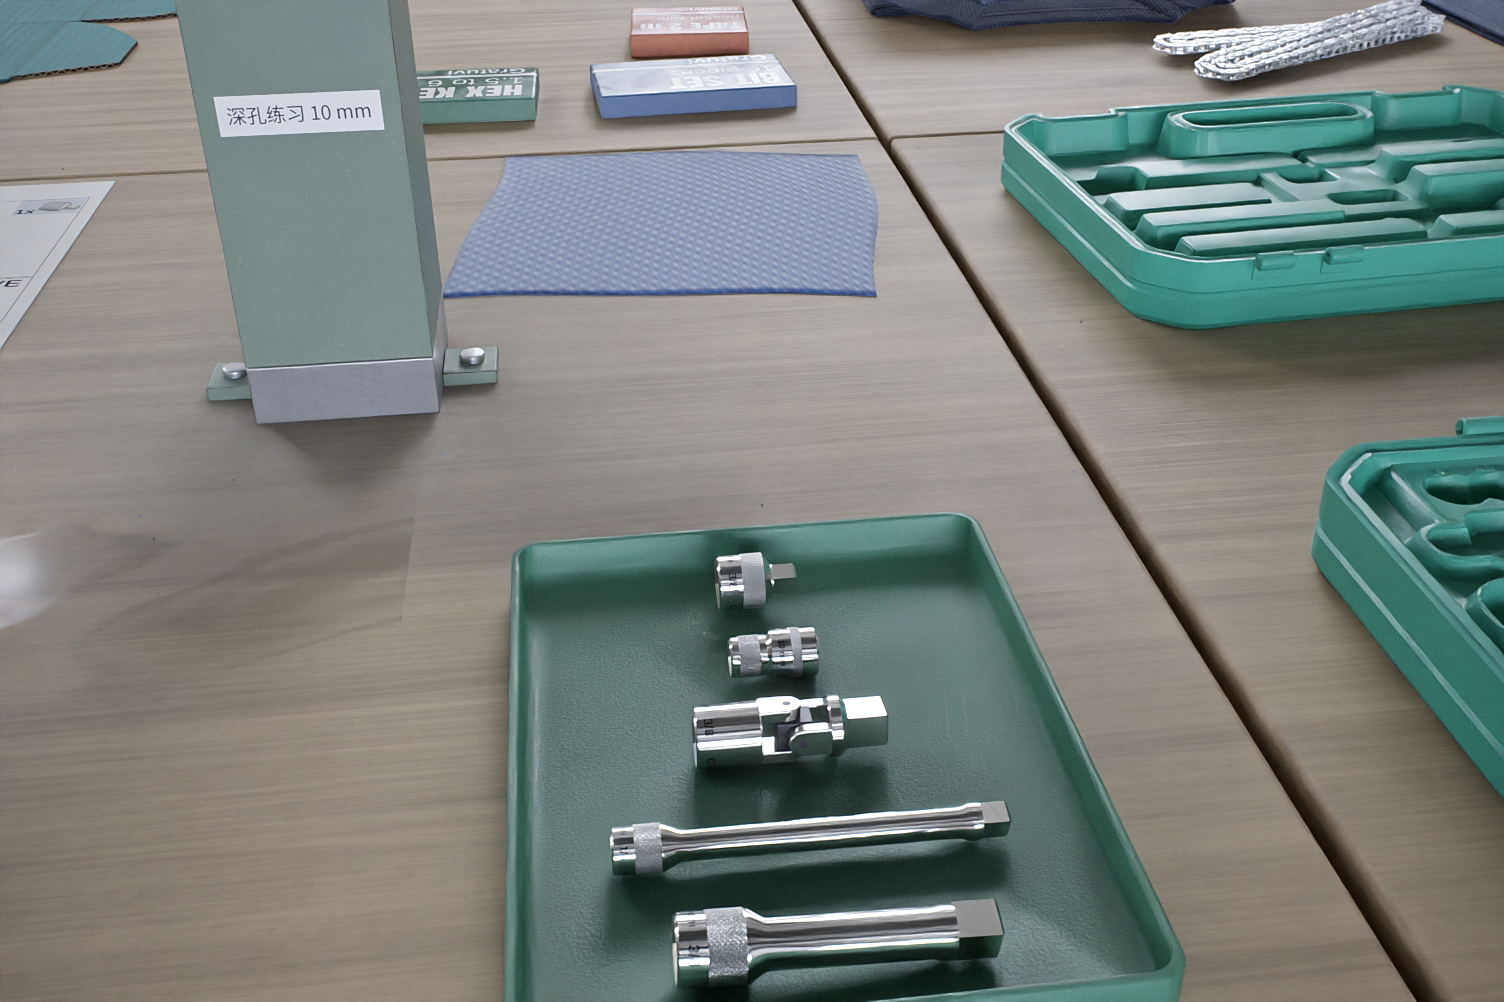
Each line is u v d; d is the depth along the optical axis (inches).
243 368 24.57
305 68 21.12
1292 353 25.48
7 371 25.37
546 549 19.52
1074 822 15.78
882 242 29.90
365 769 16.79
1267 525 20.90
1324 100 33.38
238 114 21.31
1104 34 43.21
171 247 30.04
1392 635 18.00
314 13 20.77
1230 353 25.50
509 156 34.73
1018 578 19.85
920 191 32.78
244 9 20.64
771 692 17.68
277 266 22.46
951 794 16.17
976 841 15.57
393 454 22.83
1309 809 16.46
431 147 35.18
